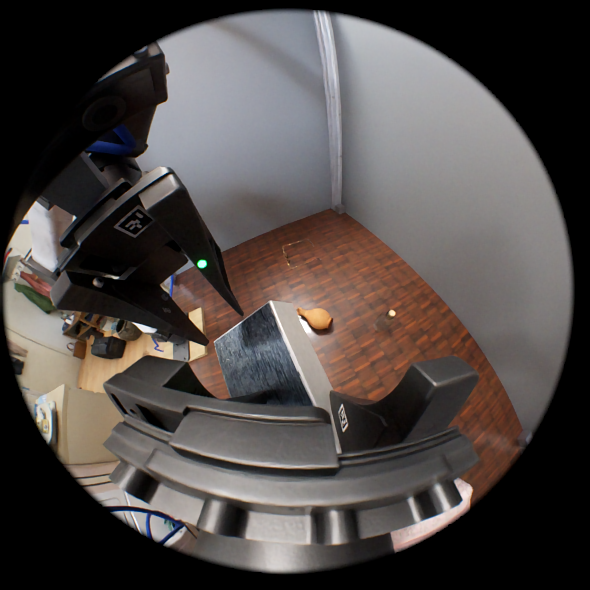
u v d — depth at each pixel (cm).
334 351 40.4
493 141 10.5
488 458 13.1
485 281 25.0
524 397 14.1
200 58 16.6
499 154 10.9
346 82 27.9
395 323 40.7
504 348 21.9
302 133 45.2
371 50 14.2
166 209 5.8
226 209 59.1
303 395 11.2
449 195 26.0
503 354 22.2
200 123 32.5
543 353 11.0
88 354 147.5
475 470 13.1
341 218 71.1
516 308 18.1
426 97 15.6
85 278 5.0
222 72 22.3
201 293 61.6
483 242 22.7
